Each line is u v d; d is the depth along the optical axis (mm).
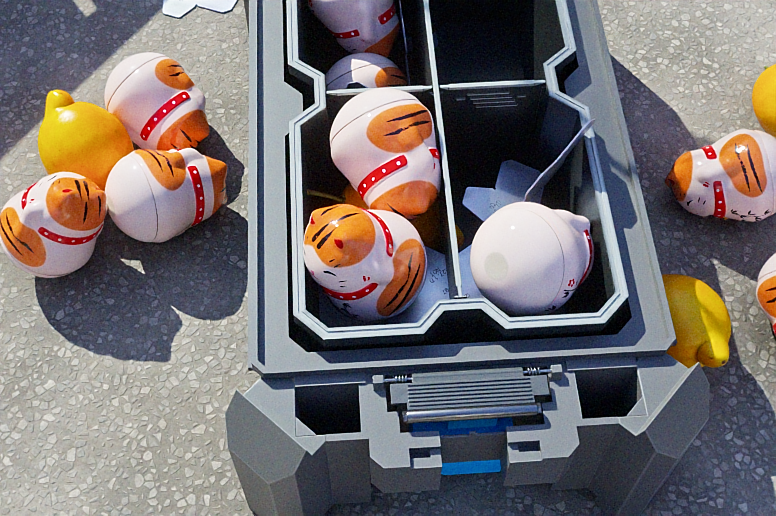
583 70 611
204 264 667
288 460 485
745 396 619
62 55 759
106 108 692
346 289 516
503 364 513
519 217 517
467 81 724
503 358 509
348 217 509
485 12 746
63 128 652
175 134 678
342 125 556
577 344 518
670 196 694
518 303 518
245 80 746
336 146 559
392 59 734
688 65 754
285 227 554
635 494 544
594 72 610
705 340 581
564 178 617
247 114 730
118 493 589
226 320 646
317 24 742
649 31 771
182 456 600
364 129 546
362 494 562
